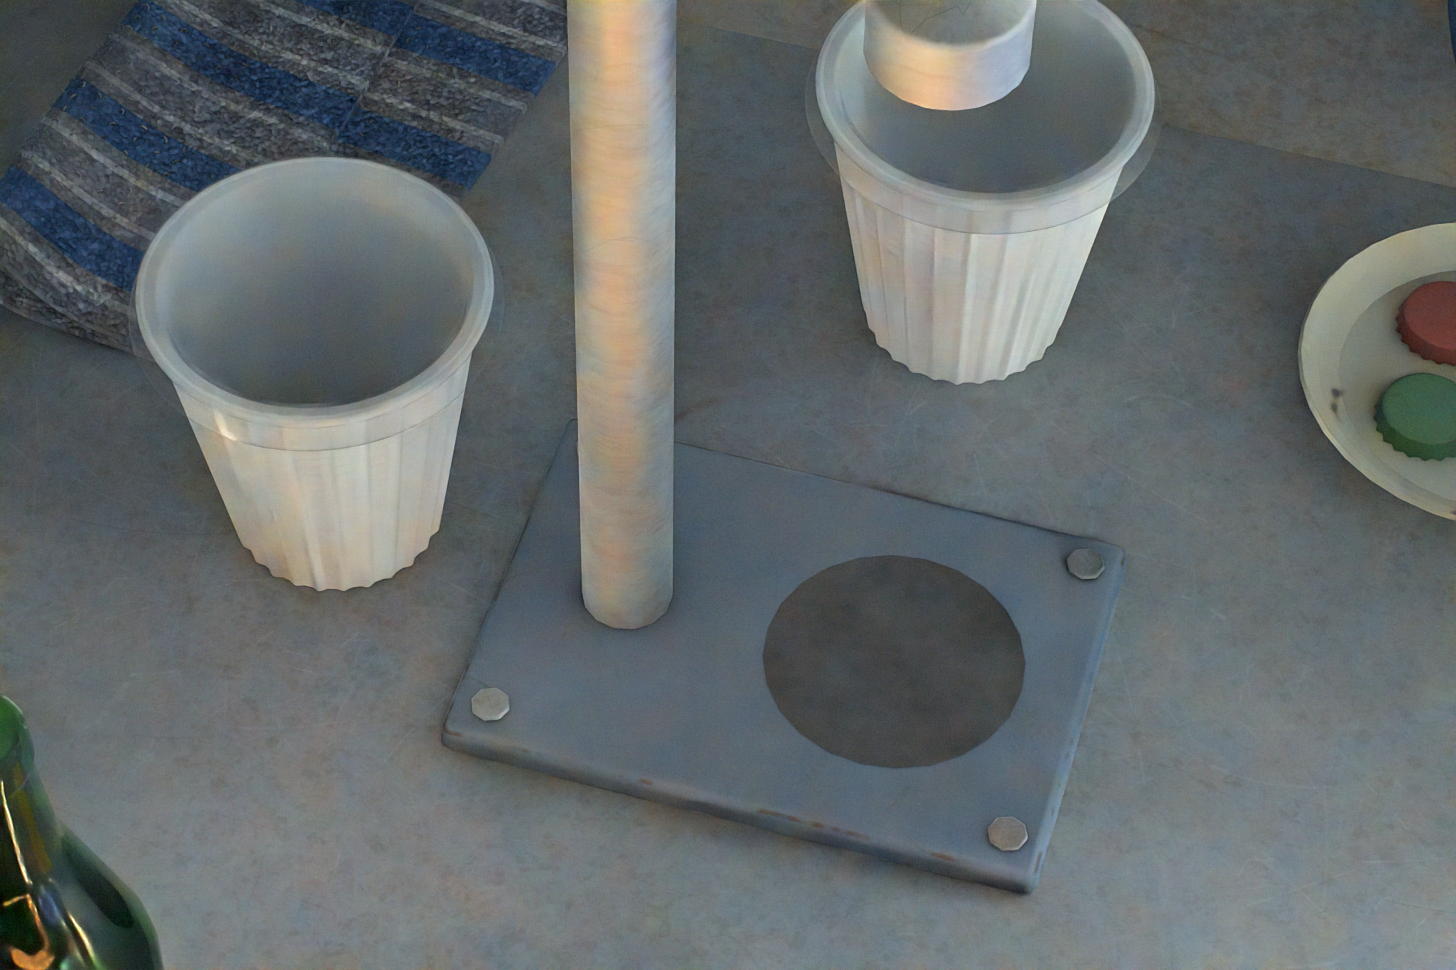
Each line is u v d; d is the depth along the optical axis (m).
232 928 1.073
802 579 1.141
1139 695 1.130
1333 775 1.112
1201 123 1.420
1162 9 1.381
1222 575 1.159
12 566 1.154
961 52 0.891
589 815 1.099
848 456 1.187
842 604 1.134
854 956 1.070
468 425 1.192
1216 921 1.080
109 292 1.214
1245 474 1.184
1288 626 1.147
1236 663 1.138
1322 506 1.177
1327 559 1.163
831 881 1.086
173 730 1.116
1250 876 1.089
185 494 1.173
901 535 1.152
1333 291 1.220
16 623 1.140
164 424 1.191
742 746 1.101
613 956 1.069
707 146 1.272
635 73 0.940
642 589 1.113
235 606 1.146
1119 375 1.210
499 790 1.104
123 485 1.175
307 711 1.121
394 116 1.274
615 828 1.097
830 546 1.149
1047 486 1.180
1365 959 1.072
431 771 1.108
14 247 1.203
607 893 1.082
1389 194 1.262
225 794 1.102
